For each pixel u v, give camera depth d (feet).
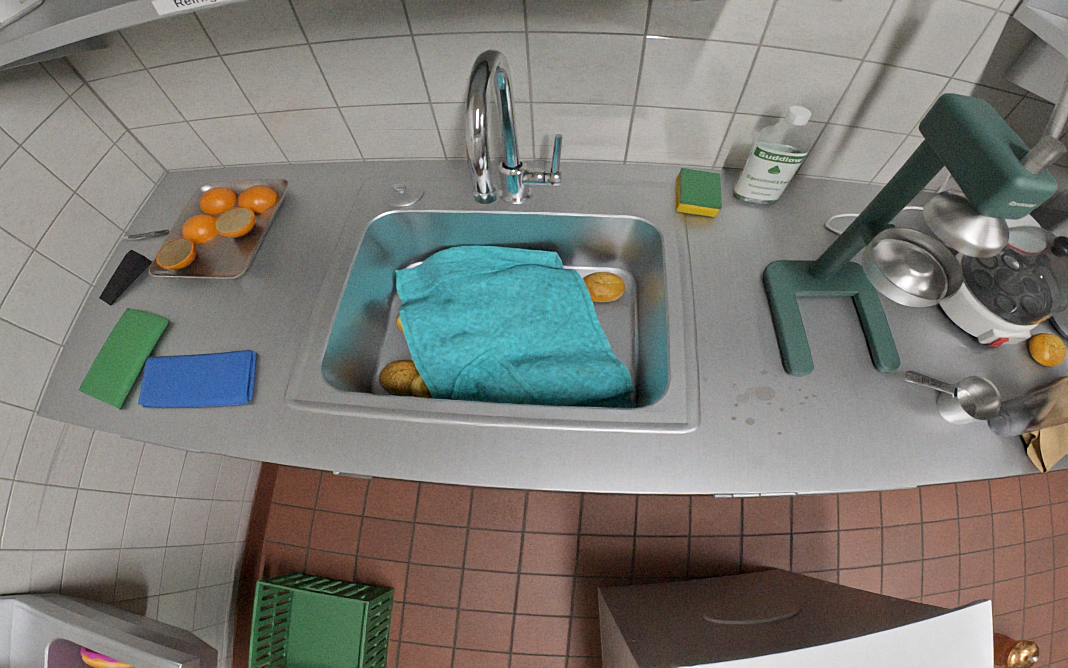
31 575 1.727
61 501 2.097
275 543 4.223
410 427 2.007
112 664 1.462
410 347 2.656
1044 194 0.990
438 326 2.739
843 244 1.967
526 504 4.462
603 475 1.885
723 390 2.056
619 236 2.732
